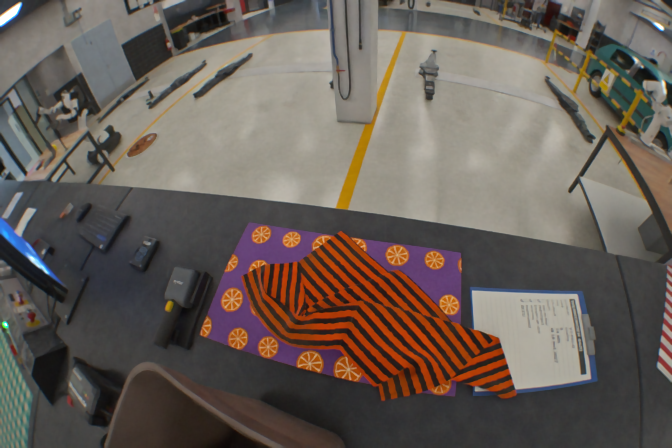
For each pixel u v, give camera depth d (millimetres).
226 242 606
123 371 396
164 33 5346
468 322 499
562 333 468
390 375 430
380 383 432
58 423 250
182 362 433
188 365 431
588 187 1864
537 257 583
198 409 273
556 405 385
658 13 2993
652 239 1409
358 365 449
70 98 1663
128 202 701
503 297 524
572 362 429
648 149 1345
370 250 592
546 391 405
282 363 452
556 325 480
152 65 5486
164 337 411
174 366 426
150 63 5372
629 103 2862
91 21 2593
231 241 608
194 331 475
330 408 409
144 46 4834
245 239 607
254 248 593
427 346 468
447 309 513
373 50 2069
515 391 409
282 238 609
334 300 503
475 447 359
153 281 536
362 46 1945
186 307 475
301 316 482
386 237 615
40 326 363
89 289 503
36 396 257
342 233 617
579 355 435
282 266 565
